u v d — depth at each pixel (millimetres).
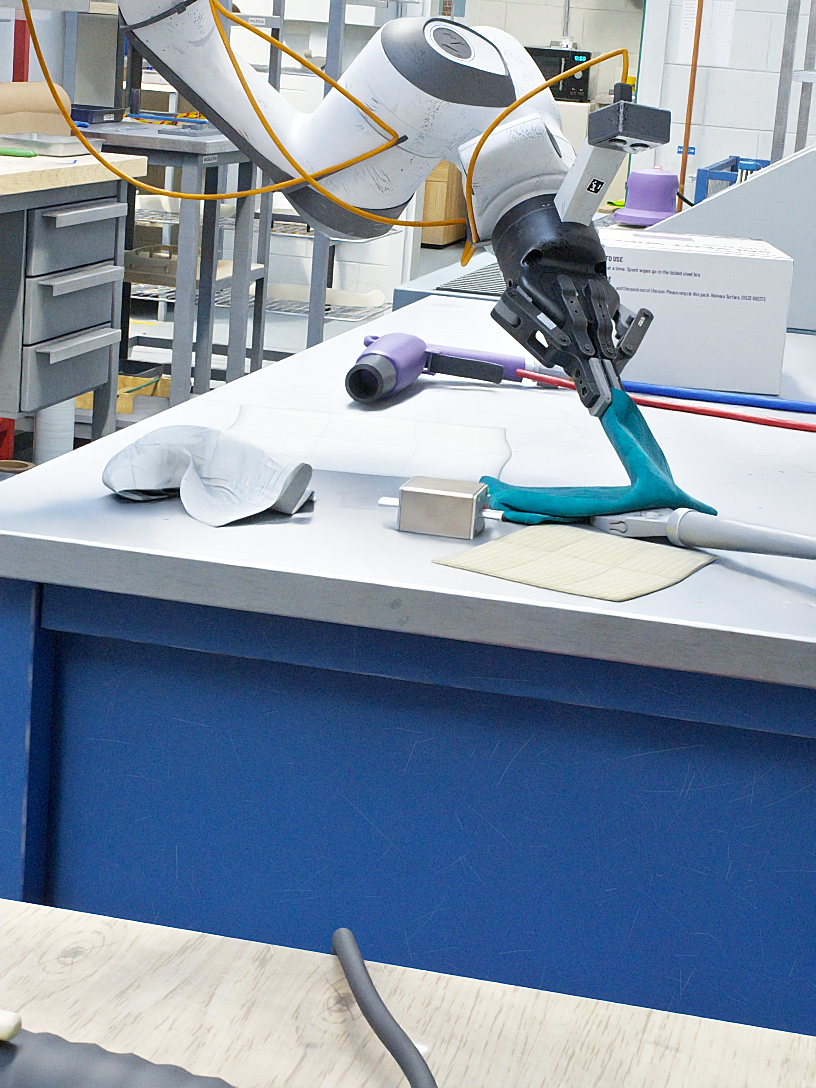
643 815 1403
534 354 1588
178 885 1486
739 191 2698
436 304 2663
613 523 1509
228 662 1447
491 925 1441
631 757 1397
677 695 1350
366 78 1641
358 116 1649
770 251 2202
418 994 775
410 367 1999
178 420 1798
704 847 1398
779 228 2696
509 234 1633
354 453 1718
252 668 1444
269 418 1836
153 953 791
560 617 1317
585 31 12763
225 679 1450
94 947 792
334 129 1665
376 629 1385
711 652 1301
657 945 1417
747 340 2157
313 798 1452
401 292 2818
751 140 8949
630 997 1428
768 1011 1409
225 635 1409
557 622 1318
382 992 774
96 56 6367
